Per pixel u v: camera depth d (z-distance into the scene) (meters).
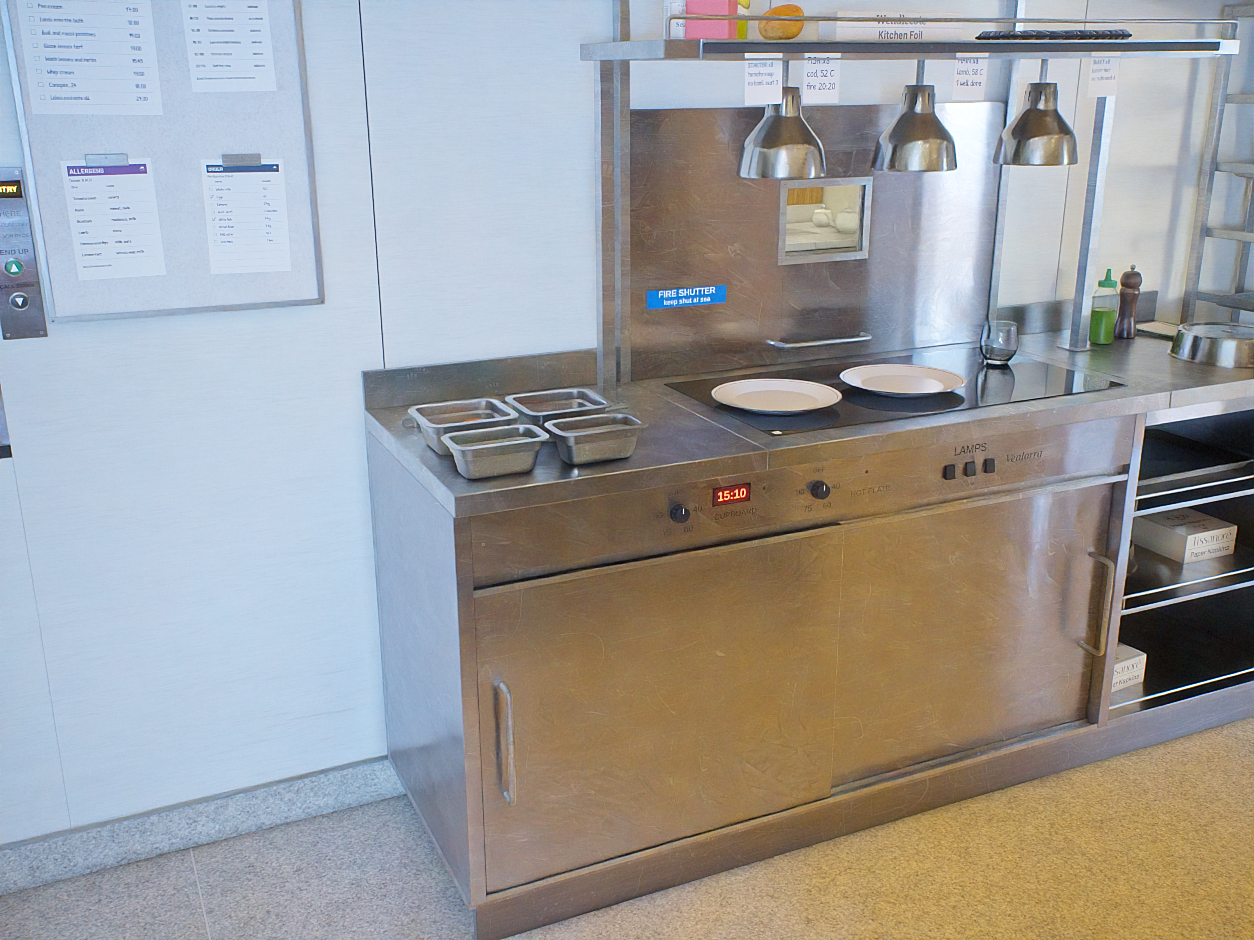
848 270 2.941
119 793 2.563
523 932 2.387
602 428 2.247
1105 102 2.884
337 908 2.461
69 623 2.426
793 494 2.328
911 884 2.526
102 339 2.310
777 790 2.525
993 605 2.682
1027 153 2.615
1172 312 3.470
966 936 2.376
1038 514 2.664
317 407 2.516
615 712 2.301
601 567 2.198
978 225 3.068
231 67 2.265
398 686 2.600
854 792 2.612
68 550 2.388
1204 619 3.373
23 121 2.149
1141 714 2.964
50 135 2.175
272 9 2.269
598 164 2.406
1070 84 3.102
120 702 2.512
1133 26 3.135
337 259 2.452
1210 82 3.294
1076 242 3.252
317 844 2.664
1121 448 2.665
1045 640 2.781
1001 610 2.697
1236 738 3.079
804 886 2.519
